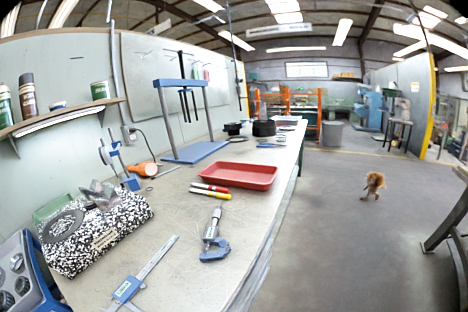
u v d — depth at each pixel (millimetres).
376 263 725
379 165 2105
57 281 142
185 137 1130
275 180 530
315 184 1861
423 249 619
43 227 221
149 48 661
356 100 6060
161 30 1731
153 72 748
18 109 229
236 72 1554
